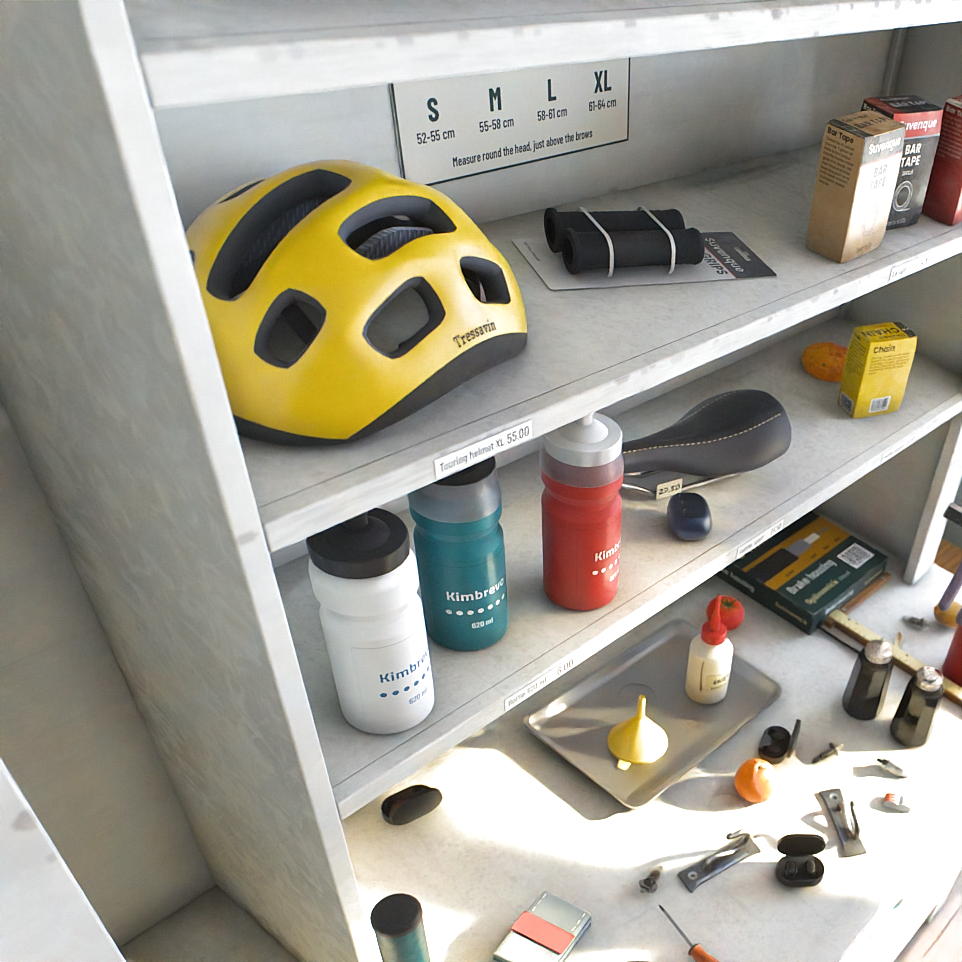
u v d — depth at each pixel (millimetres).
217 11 472
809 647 1562
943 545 2515
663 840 1254
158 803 969
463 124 855
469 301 680
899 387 1365
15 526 728
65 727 845
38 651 791
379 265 629
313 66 475
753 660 1515
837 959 1191
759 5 709
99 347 541
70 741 856
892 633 1628
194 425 524
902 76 1337
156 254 460
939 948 2171
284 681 661
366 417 644
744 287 948
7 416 686
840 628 1601
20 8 413
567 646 946
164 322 484
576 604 972
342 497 623
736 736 1401
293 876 885
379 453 657
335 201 625
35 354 599
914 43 1307
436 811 1213
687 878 1217
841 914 1233
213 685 733
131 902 1006
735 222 1053
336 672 786
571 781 1287
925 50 1303
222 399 523
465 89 839
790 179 1178
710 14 665
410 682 804
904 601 1694
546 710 1341
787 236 1057
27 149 472
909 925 2079
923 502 1682
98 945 645
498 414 716
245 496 564
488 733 1312
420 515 808
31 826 560
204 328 496
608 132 991
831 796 1357
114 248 474
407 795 1202
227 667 694
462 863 1172
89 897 960
